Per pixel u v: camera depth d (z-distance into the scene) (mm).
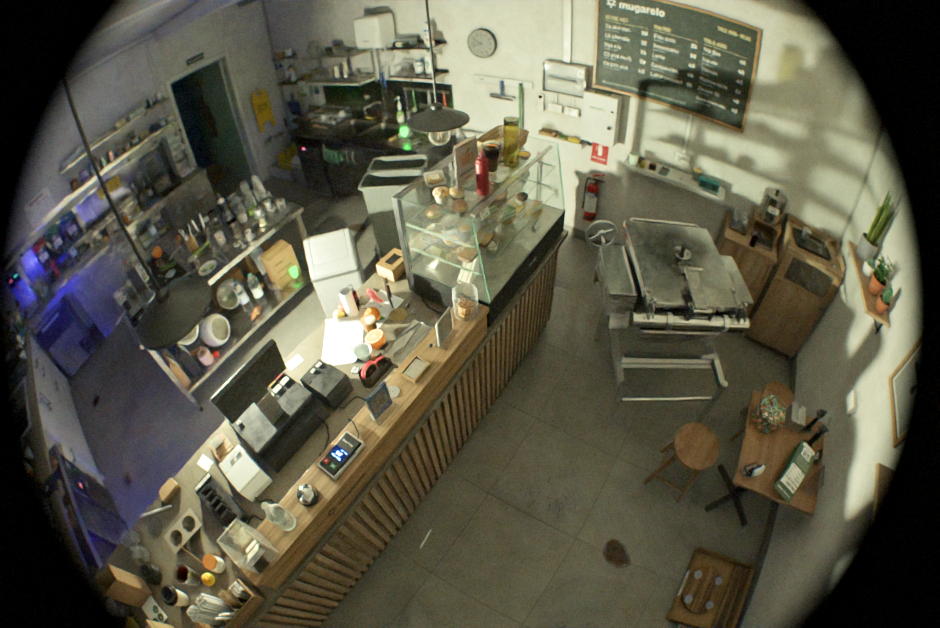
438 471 2268
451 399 2010
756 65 1894
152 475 2373
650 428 2517
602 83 2747
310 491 1286
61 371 3110
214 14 3420
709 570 1756
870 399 1256
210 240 2858
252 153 4999
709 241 2290
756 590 1503
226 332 2987
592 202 3421
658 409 2607
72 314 2998
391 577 1990
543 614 1784
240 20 3779
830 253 2149
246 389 1401
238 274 3358
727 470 2207
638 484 2261
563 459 2444
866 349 1450
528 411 2704
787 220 2358
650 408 2621
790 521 1593
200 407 2788
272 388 1684
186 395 2621
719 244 2819
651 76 2470
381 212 3319
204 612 944
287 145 5464
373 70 3868
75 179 2727
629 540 2022
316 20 3750
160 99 3305
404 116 4113
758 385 2609
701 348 2917
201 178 3954
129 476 2340
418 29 3272
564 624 1726
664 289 2026
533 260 2218
